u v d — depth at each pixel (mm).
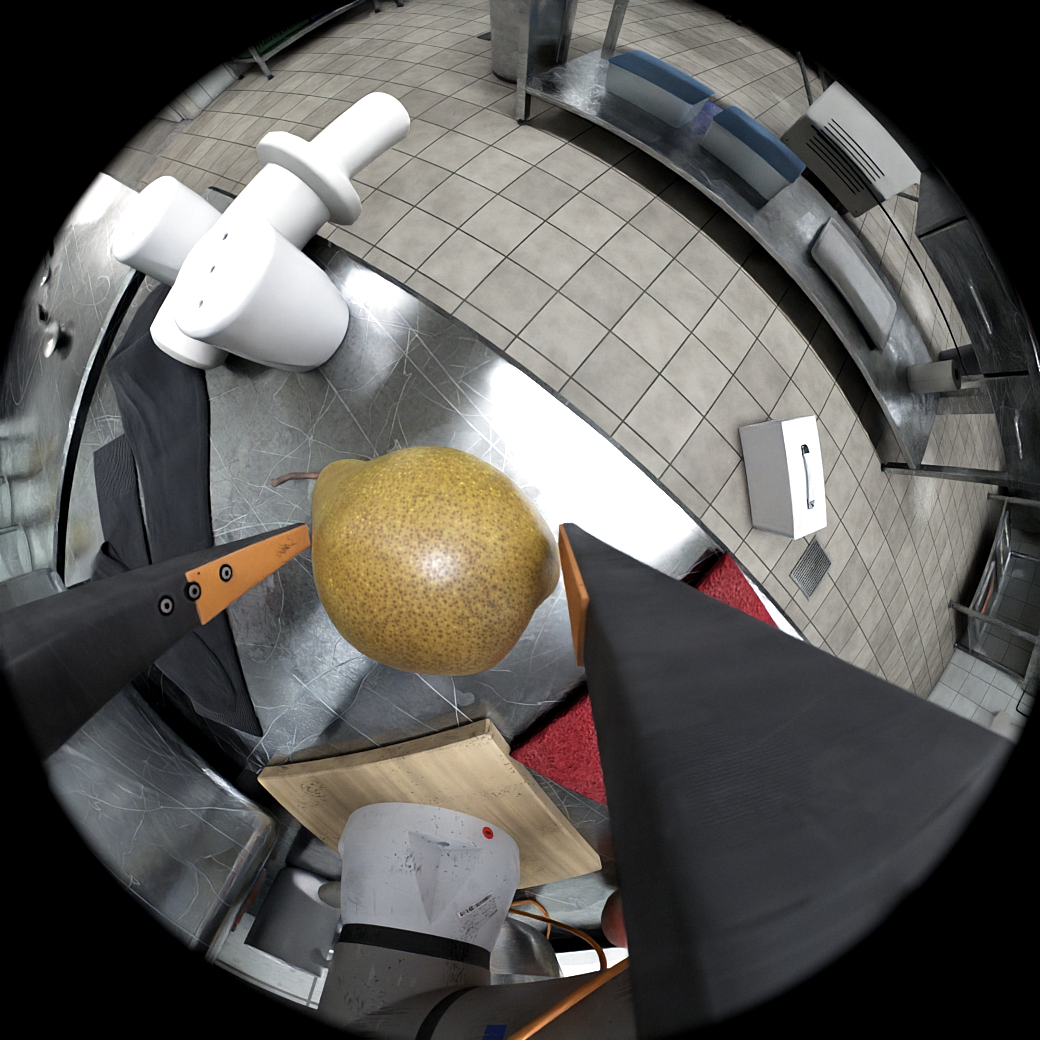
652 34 594
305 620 159
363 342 139
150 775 103
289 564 154
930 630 1240
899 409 797
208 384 136
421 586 80
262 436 143
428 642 83
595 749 165
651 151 653
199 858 85
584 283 908
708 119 603
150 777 102
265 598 157
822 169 651
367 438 146
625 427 984
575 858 181
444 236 864
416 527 82
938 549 1137
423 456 96
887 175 423
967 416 1011
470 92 725
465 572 83
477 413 147
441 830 148
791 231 690
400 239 858
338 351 139
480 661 91
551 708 171
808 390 977
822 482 808
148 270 77
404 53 626
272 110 643
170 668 160
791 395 979
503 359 143
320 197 99
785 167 525
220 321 72
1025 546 896
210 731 173
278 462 146
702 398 975
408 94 709
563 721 161
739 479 1020
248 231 65
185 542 147
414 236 859
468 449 149
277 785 163
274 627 159
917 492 1067
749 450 963
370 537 81
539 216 862
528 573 92
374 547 80
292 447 145
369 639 84
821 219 673
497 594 87
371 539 81
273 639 161
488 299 909
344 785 161
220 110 568
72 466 145
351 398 143
